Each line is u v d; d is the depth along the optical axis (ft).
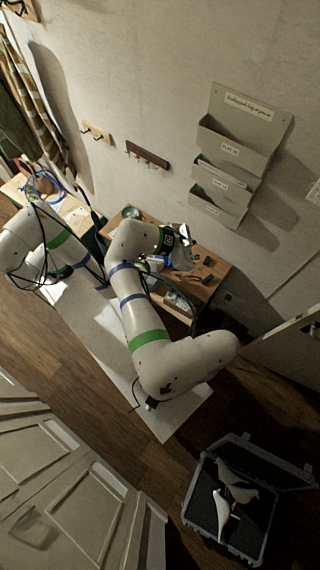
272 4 1.920
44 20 3.252
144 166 4.273
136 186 4.871
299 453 5.909
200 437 6.024
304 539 5.317
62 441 5.155
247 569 5.134
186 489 5.636
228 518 4.907
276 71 2.217
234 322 5.094
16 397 5.355
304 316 3.568
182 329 7.024
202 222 4.490
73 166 5.647
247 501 4.979
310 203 2.974
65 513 3.307
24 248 2.839
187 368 2.083
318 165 2.600
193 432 6.064
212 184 3.386
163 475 5.733
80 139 4.796
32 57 3.894
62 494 3.579
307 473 4.234
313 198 2.816
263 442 5.991
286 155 2.717
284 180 2.950
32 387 6.432
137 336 2.254
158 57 2.739
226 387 6.453
